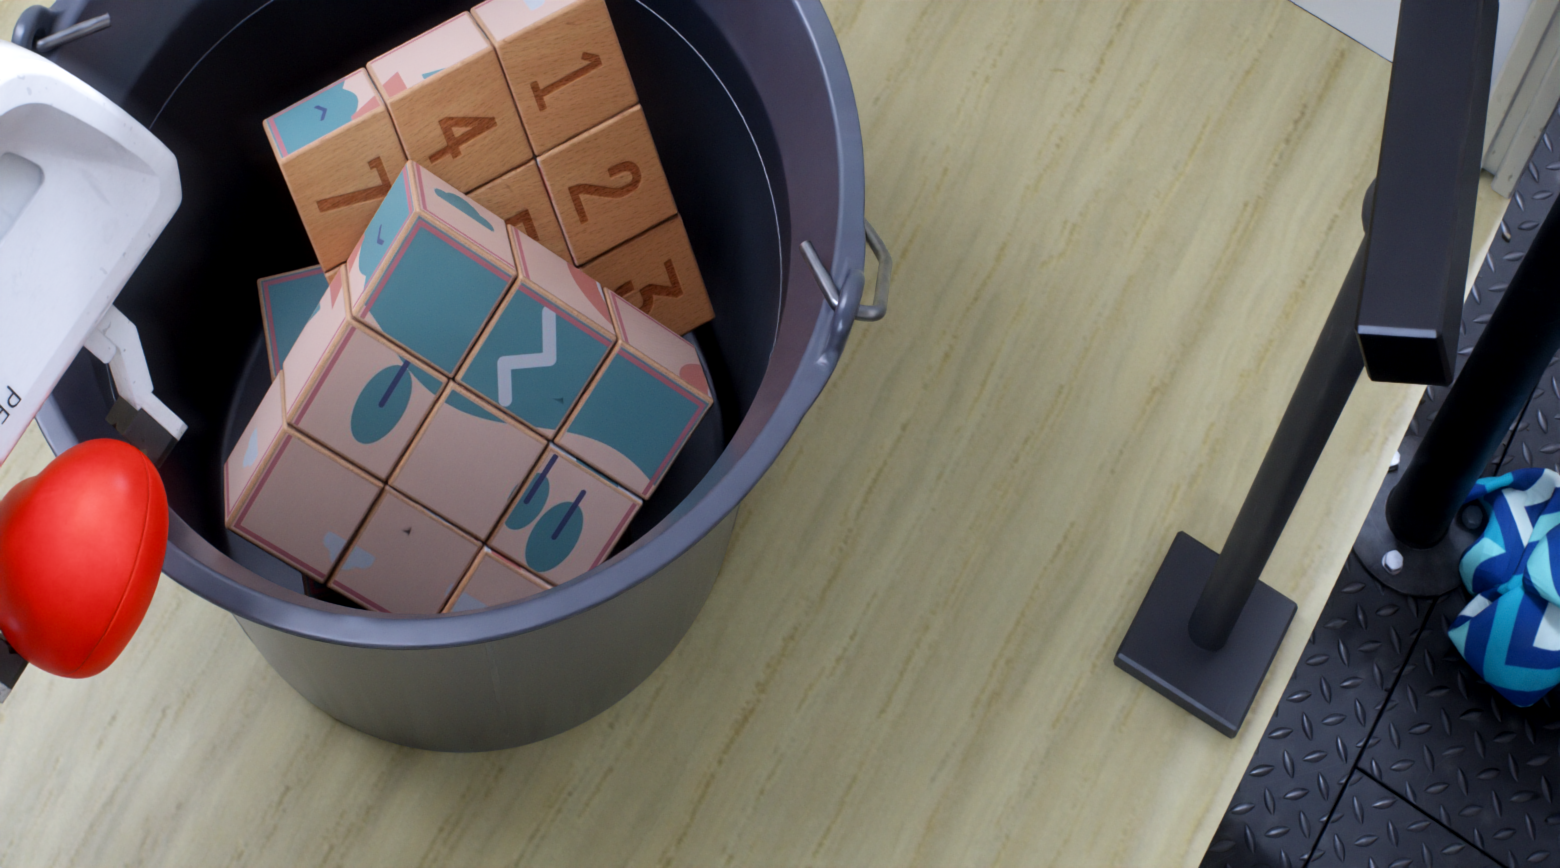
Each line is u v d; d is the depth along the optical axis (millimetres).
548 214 988
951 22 1193
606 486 977
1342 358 841
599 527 984
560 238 993
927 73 1183
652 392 965
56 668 734
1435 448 1760
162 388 1027
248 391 1110
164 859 1036
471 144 966
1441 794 1808
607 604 925
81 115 707
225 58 998
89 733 1054
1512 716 1831
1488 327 1635
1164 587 1083
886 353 1131
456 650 913
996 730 1070
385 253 924
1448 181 724
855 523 1101
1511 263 1967
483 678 951
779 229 964
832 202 904
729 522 1019
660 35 1007
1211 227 1159
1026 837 1054
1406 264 718
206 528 1069
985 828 1054
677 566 956
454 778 1054
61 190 715
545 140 976
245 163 1051
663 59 1017
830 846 1050
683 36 994
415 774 1054
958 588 1092
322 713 1062
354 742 1058
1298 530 1107
